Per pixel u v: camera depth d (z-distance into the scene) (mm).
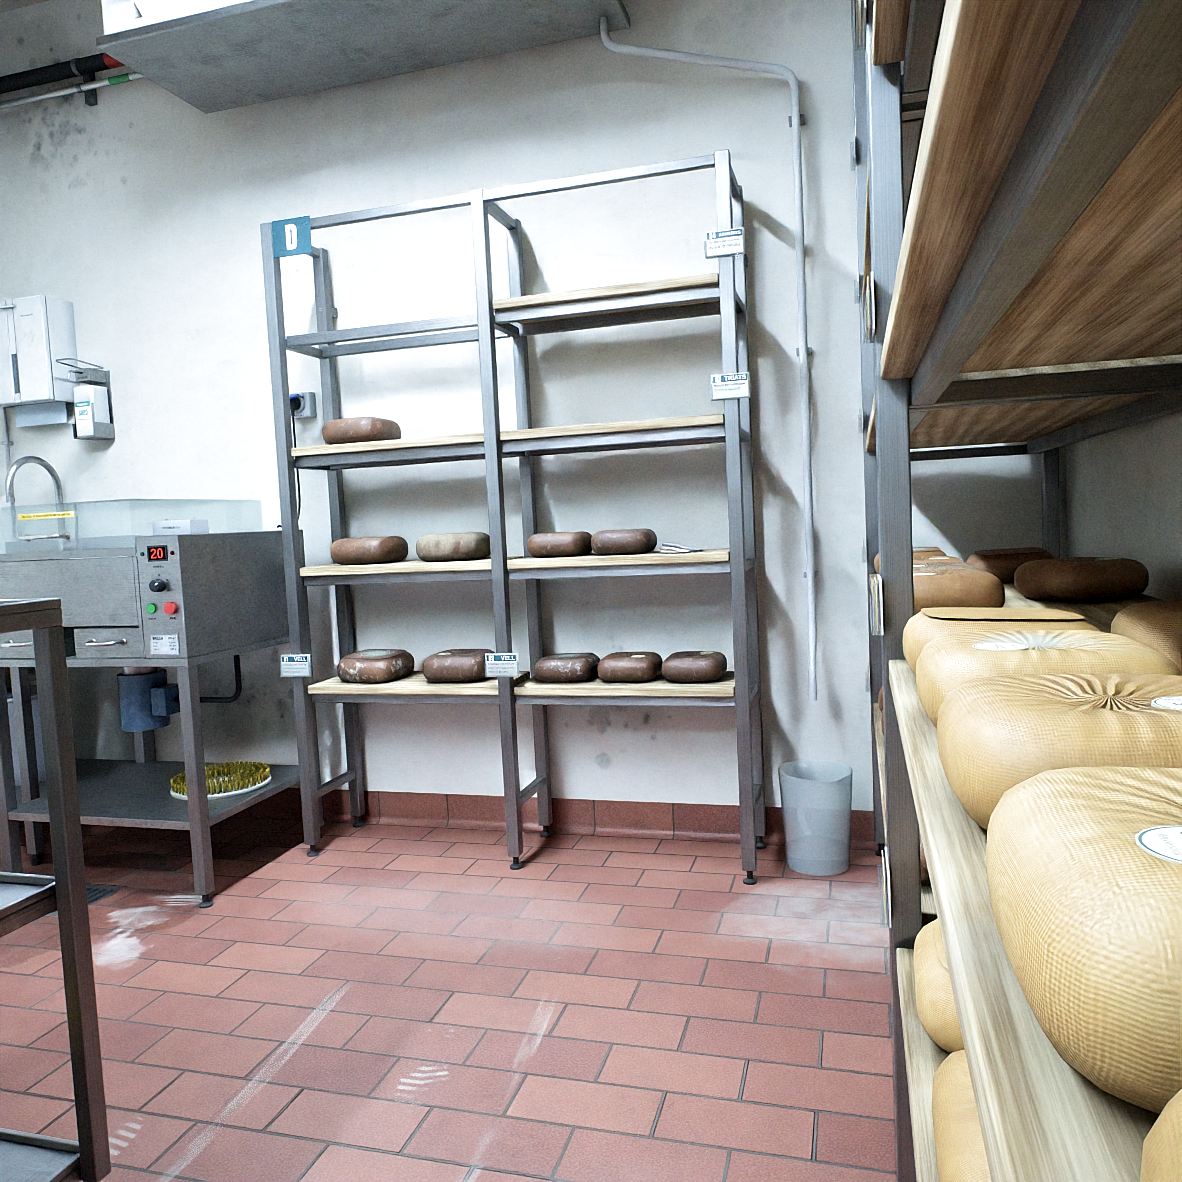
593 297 2318
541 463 2708
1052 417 1616
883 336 1035
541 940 2058
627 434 2342
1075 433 1775
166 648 2294
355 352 2735
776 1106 1445
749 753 2282
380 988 1878
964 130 347
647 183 2557
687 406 2575
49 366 3028
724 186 2190
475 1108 1476
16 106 3128
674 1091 1495
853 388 2449
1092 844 286
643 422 2305
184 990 1909
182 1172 1360
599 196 2597
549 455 2699
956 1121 659
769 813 2600
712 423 2258
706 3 2475
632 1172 1315
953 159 376
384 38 2442
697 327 2550
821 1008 1721
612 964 1931
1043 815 321
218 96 2717
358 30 2396
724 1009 1734
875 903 2165
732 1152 1346
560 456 2690
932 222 459
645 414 2610
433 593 2838
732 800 2629
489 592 2786
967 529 2398
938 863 450
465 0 2284
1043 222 369
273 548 2631
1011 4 260
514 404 2717
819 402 2476
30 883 1172
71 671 3254
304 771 2645
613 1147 1369
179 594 2272
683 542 2609
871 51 1015
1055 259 542
